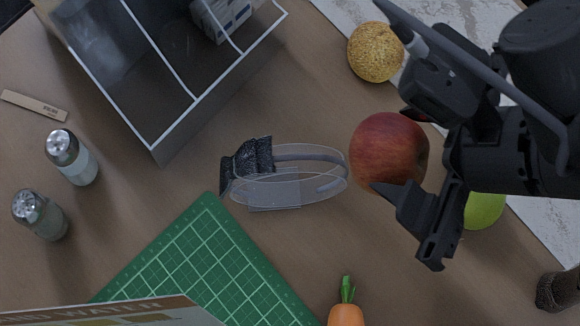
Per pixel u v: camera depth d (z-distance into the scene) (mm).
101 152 642
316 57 683
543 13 296
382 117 464
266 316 590
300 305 594
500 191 365
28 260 603
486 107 339
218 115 658
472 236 622
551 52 267
